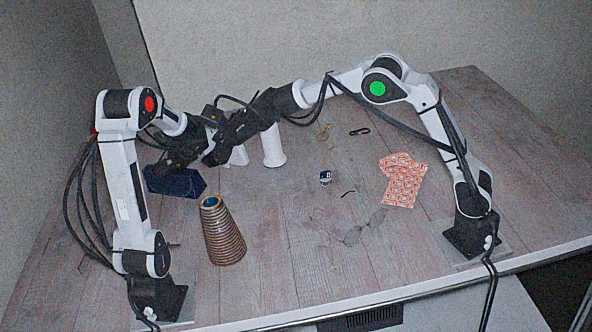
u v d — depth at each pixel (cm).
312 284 85.1
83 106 174.0
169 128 87.4
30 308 89.0
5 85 118.0
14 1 128.1
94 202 72.8
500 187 99.2
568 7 154.3
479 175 79.5
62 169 146.4
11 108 119.8
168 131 88.8
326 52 153.7
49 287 93.8
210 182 118.8
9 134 116.7
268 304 82.6
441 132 73.4
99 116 72.2
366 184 108.0
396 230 93.6
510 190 97.8
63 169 147.1
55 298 90.7
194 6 138.2
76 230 109.9
